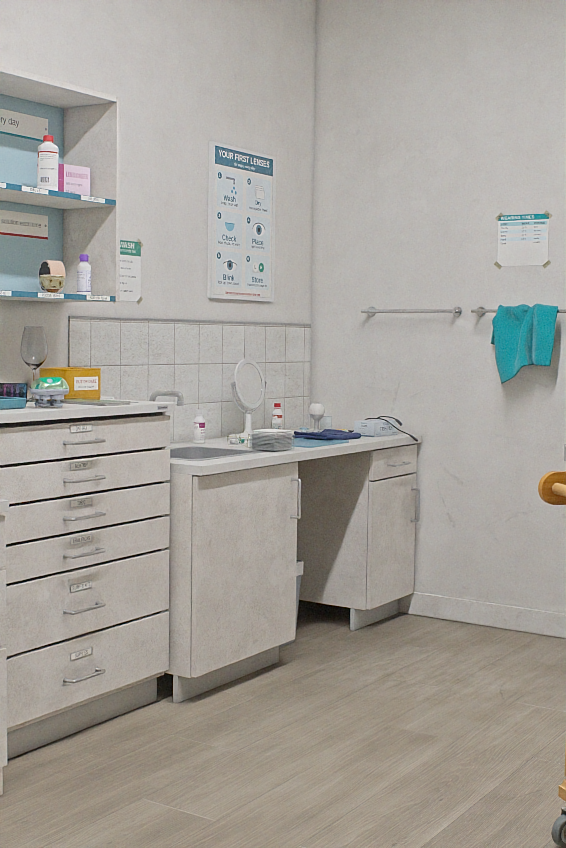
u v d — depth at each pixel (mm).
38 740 3215
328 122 4960
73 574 3228
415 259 4768
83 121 3666
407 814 2798
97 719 3418
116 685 3406
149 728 3389
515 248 4525
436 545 4785
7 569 3017
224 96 4445
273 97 4725
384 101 4807
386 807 2839
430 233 4724
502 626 4626
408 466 4729
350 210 4924
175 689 3626
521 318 4443
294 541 4024
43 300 3593
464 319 4662
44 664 3149
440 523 4770
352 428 4976
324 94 4963
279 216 4807
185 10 4218
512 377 4439
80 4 3762
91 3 3805
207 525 3593
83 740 3278
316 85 4983
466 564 4715
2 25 3488
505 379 4464
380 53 4805
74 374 3509
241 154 4536
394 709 3597
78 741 3270
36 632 3118
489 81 4548
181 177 4251
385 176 4823
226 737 3323
